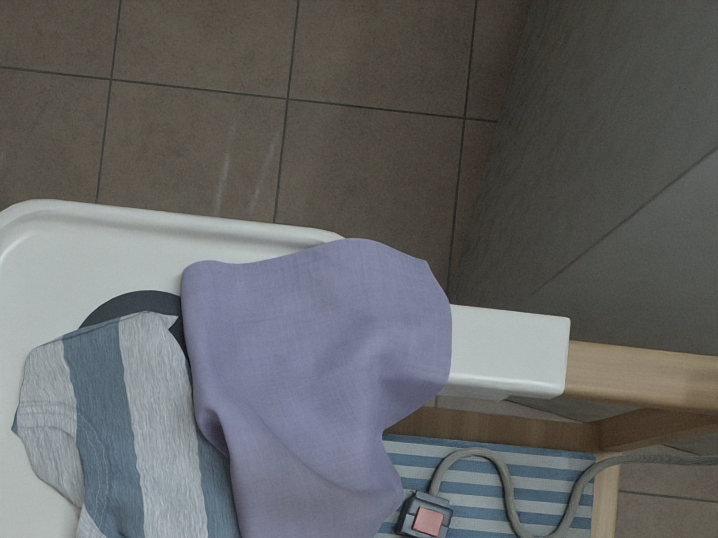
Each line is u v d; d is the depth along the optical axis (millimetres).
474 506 635
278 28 1250
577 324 884
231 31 1250
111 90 1246
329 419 459
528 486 636
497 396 487
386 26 1250
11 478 468
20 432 468
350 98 1245
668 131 624
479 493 636
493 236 1065
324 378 458
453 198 1239
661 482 1220
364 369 447
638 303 795
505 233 1010
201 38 1249
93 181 1240
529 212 932
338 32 1250
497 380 465
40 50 1248
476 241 1152
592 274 764
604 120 773
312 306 469
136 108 1245
